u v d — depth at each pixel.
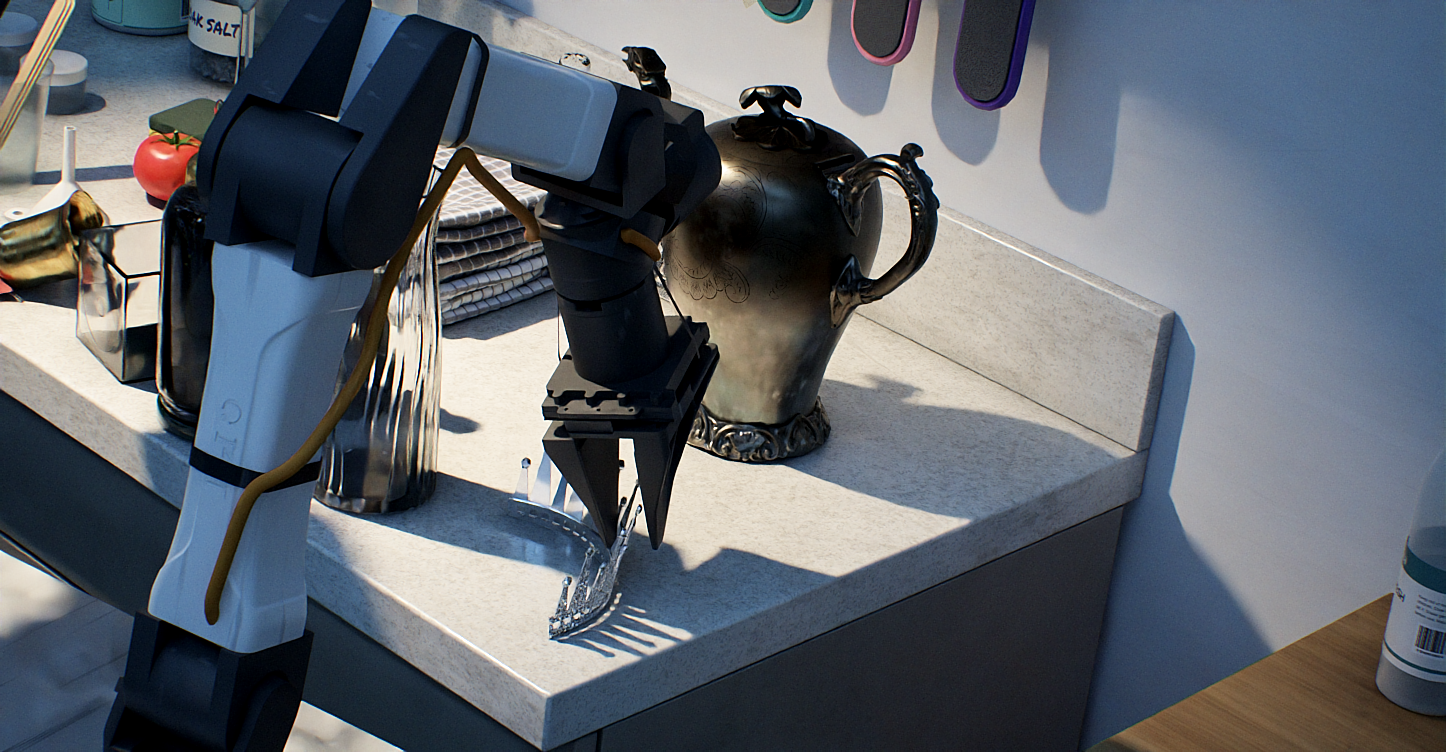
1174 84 2.016
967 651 2.029
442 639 1.787
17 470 2.125
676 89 2.322
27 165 2.314
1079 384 2.110
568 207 1.746
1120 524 2.136
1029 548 2.036
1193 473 2.080
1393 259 1.929
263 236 1.528
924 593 1.965
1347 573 2.010
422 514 1.902
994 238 2.134
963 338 2.174
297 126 1.496
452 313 2.143
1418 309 1.925
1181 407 2.075
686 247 1.959
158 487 1.958
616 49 2.376
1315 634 1.903
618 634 1.800
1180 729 1.785
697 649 1.814
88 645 1.820
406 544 1.866
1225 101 1.991
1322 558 2.021
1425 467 1.948
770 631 1.860
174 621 1.552
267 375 1.508
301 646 1.579
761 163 1.938
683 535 1.915
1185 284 2.048
